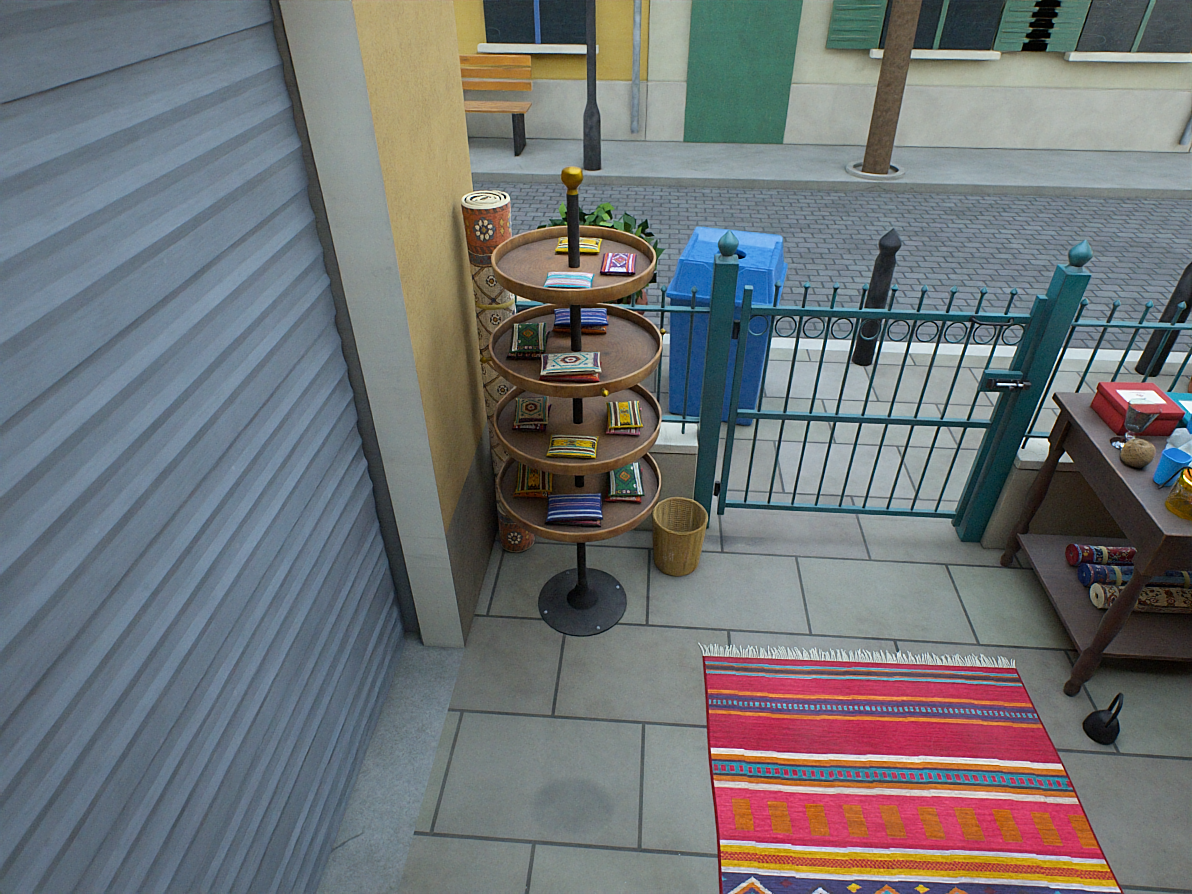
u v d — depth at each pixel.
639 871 2.033
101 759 1.134
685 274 3.353
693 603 2.808
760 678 2.533
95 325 1.058
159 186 1.177
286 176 1.582
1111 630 2.269
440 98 2.061
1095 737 2.342
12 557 0.941
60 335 0.997
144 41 1.120
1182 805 2.185
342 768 2.144
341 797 2.146
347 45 1.502
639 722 2.401
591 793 2.210
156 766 1.279
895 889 1.993
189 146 1.249
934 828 2.124
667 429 2.923
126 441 1.139
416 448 2.112
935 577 2.919
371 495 2.228
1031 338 2.541
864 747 2.327
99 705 1.123
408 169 1.824
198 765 1.398
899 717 2.413
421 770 2.267
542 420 2.255
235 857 1.565
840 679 2.530
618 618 2.741
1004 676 2.541
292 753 1.804
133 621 1.186
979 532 3.042
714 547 3.052
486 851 2.075
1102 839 2.105
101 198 1.054
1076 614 2.527
